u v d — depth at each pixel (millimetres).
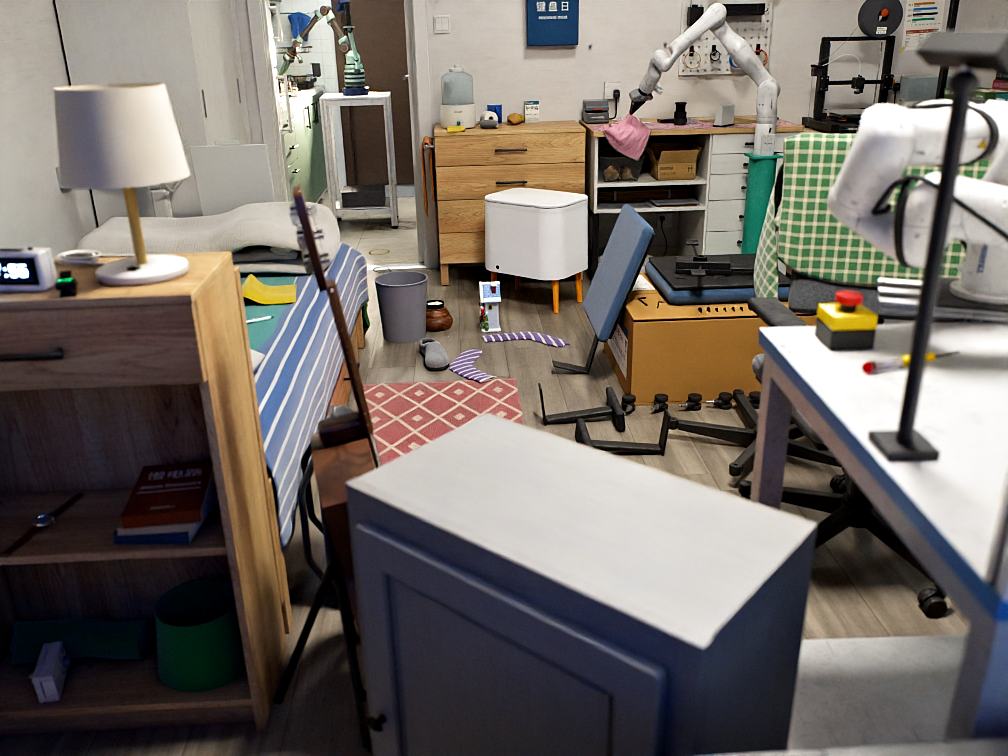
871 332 1342
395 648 1237
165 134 1394
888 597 2126
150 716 1768
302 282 3086
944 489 952
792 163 2270
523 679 1076
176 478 1716
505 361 3649
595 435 2985
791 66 4757
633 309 3181
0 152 3166
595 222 4484
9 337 1407
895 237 1291
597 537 1082
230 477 1584
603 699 992
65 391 1732
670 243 5092
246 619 1657
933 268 949
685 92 4778
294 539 2421
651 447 2841
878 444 1037
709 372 3172
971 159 1379
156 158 1382
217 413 1517
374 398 3304
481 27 4596
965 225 1232
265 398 2125
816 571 2231
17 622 1857
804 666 1569
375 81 7306
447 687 1189
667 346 3124
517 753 1131
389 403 3258
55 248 3572
